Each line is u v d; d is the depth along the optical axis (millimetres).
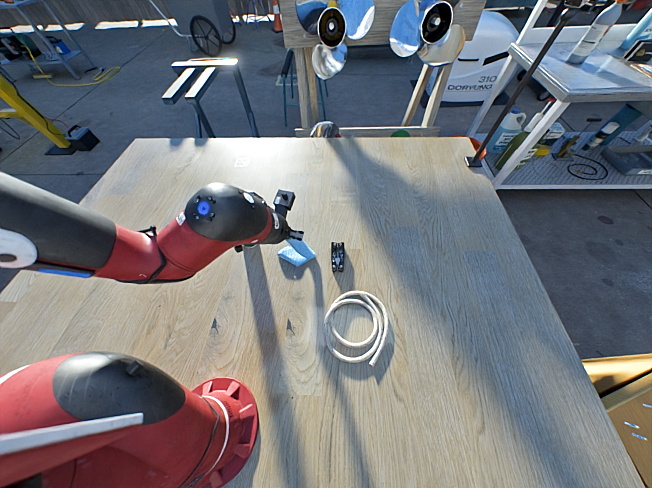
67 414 229
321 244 764
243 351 591
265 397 534
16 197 201
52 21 4975
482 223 783
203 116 1732
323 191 901
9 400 223
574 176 1594
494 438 478
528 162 1694
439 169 943
